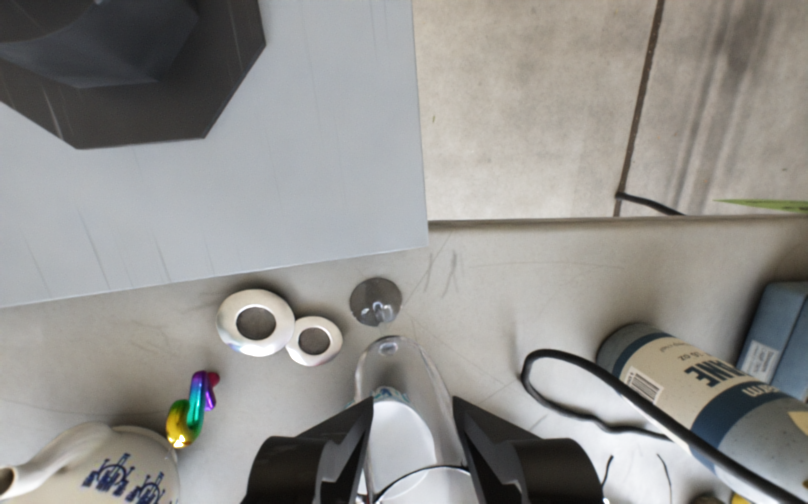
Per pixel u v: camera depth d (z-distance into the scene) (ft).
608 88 3.447
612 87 3.450
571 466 0.269
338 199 0.872
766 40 3.555
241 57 0.722
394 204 0.899
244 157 0.808
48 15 0.471
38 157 0.743
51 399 1.034
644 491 1.631
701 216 1.297
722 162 3.914
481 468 0.398
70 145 0.721
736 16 3.429
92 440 0.904
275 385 1.141
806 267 1.356
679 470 1.624
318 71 0.778
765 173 4.052
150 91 0.715
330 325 1.063
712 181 3.970
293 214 0.865
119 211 0.801
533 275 1.169
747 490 0.844
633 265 1.222
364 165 0.856
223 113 0.773
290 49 0.756
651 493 1.644
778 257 1.318
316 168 0.841
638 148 3.697
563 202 3.752
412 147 0.862
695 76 3.552
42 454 0.789
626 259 1.209
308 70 0.774
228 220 0.845
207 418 1.138
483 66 3.197
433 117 3.262
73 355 1.004
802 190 4.212
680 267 1.258
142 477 0.921
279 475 0.278
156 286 0.982
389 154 0.858
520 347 1.254
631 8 3.248
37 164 0.747
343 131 0.825
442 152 3.380
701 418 0.929
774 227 1.271
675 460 1.596
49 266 0.813
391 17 0.768
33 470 0.744
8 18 0.466
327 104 0.801
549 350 1.059
